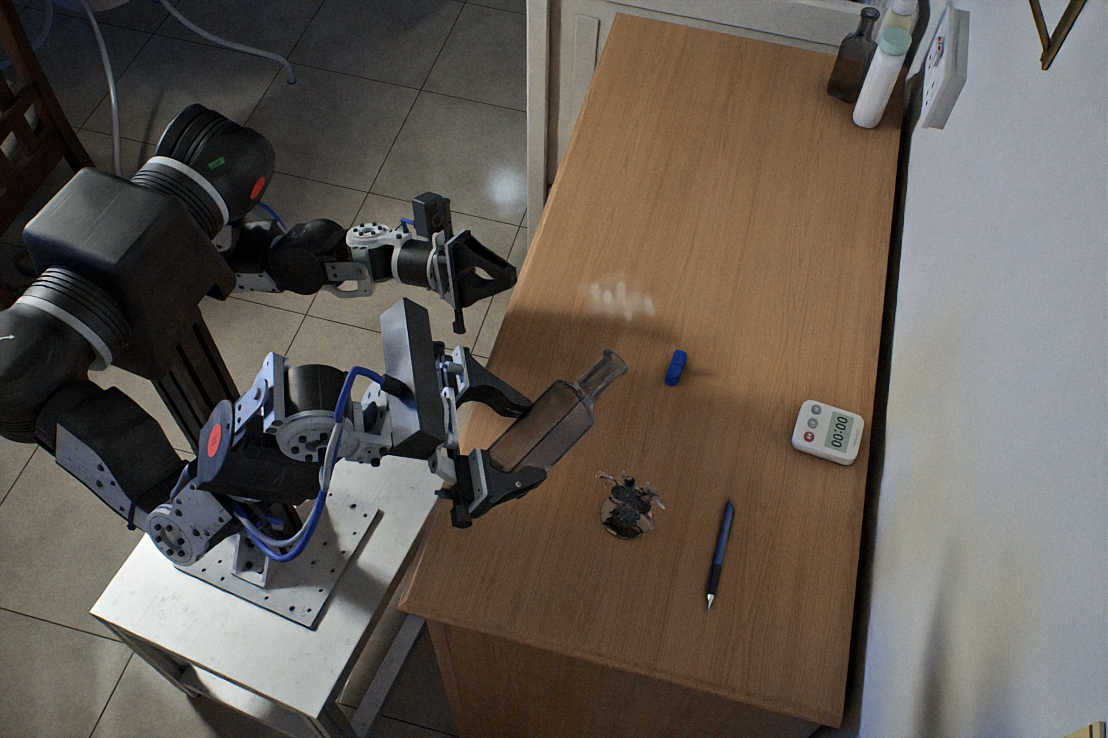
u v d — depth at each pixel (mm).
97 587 1982
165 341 973
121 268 879
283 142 2695
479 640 1159
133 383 2251
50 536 2038
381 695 1752
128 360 974
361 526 1561
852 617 1076
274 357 712
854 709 1053
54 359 851
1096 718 541
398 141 2715
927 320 1137
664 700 1170
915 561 957
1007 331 845
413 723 1860
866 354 1272
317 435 691
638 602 1076
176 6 2997
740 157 1463
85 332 886
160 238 909
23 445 2152
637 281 1325
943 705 785
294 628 1476
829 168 1457
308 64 2875
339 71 2864
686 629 1061
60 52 2861
